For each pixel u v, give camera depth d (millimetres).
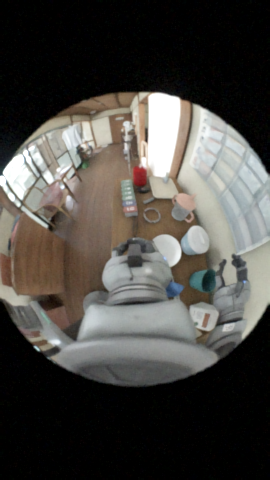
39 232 646
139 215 393
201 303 239
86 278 1010
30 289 342
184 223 376
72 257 1100
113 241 358
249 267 101
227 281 197
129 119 1409
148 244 175
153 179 469
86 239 1181
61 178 943
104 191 1470
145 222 381
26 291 272
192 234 268
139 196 430
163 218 386
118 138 2585
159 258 116
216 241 283
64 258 1095
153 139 640
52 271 792
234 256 139
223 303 75
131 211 365
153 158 891
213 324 119
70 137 698
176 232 363
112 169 1744
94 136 2123
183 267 317
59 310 692
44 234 734
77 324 356
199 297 268
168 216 389
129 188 412
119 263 106
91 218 1288
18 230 309
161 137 459
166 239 343
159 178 468
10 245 251
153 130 509
